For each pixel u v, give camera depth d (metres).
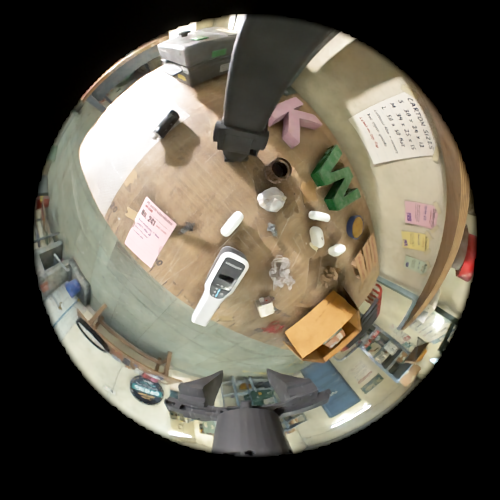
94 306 0.734
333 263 0.395
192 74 0.118
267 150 0.268
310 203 0.324
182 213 0.254
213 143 0.236
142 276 0.949
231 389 1.533
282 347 0.450
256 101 0.076
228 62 0.124
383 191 0.294
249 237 0.302
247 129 0.119
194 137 0.221
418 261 0.243
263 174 0.279
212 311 0.255
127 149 0.173
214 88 0.188
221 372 0.107
